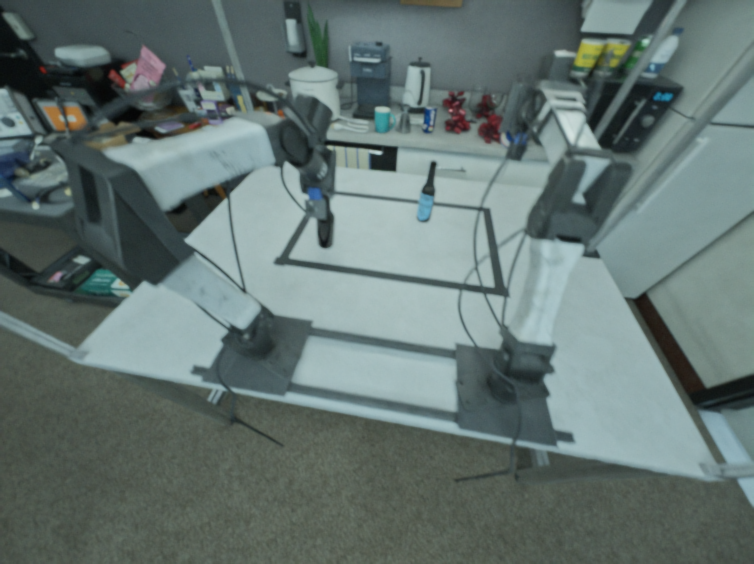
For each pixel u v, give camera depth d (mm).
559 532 1033
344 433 1237
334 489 1102
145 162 268
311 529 1020
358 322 703
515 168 1322
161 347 642
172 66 1735
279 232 937
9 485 1083
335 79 1290
